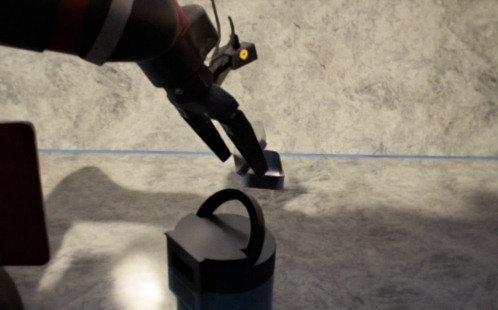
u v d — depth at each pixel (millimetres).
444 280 1381
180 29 807
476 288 1354
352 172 1823
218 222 1069
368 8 1749
